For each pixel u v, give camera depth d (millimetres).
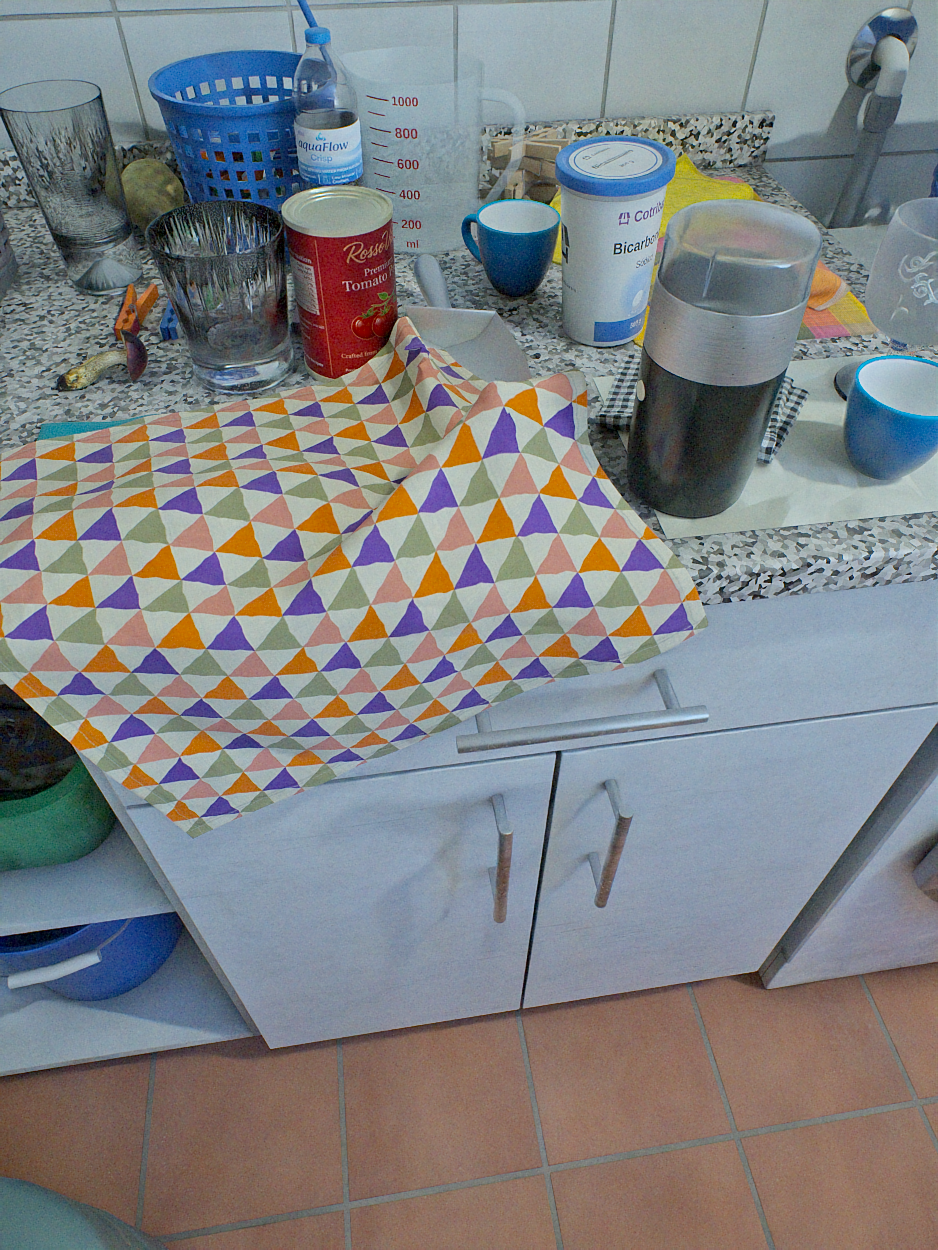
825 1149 1064
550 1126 1080
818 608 553
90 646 447
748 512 515
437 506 464
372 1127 1079
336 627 463
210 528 480
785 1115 1089
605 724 544
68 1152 1060
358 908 788
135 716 499
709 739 656
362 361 596
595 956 982
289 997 931
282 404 586
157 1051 1139
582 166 567
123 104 780
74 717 485
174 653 456
